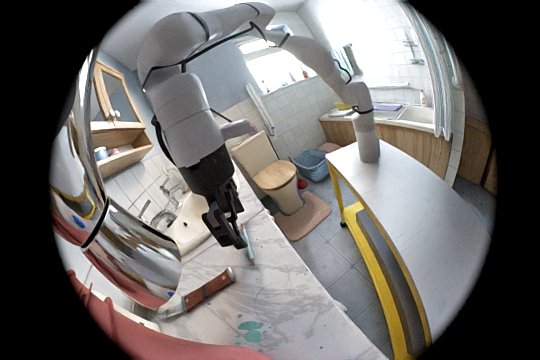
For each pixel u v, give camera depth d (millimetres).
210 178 157
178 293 193
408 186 313
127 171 411
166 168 803
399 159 409
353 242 873
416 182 299
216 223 152
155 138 873
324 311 103
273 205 1680
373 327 338
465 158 342
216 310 146
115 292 101
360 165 512
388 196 340
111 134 253
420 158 752
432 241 161
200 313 145
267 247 216
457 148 316
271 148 1510
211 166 153
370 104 359
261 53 1288
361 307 490
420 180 291
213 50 975
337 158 631
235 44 1128
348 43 982
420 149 713
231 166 183
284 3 716
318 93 1664
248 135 1537
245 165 1460
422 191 265
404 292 266
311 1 643
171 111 106
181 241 401
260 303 141
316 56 263
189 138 126
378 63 900
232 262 219
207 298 170
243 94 1339
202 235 310
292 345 79
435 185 237
